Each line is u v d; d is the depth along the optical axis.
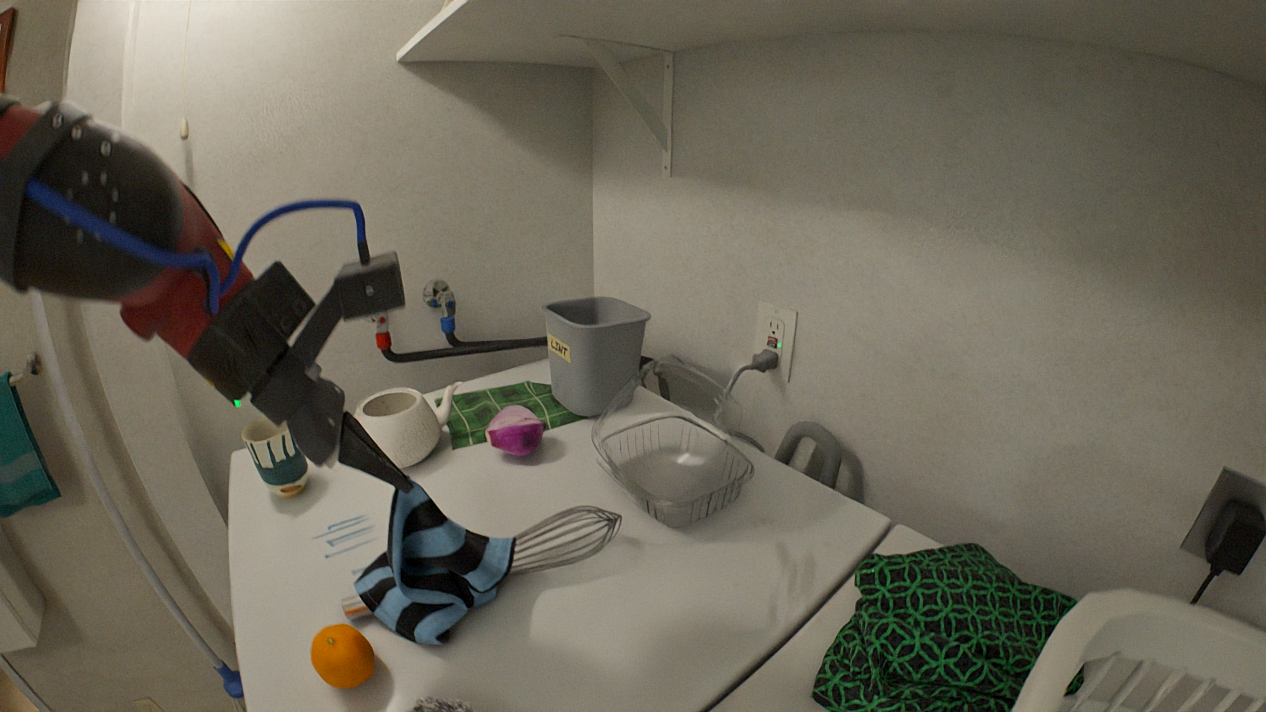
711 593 0.441
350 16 0.568
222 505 0.598
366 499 0.528
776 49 0.604
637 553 0.491
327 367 0.723
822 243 0.638
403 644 0.349
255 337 0.254
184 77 0.402
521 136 0.854
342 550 0.442
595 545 0.500
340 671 0.274
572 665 0.357
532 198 0.911
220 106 0.476
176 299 0.205
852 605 0.417
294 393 0.282
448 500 0.548
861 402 0.647
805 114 0.603
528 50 0.696
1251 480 0.244
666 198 0.842
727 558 0.486
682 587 0.449
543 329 1.017
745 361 0.795
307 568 0.405
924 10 0.381
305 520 0.472
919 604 0.365
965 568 0.406
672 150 0.802
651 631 0.397
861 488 0.674
